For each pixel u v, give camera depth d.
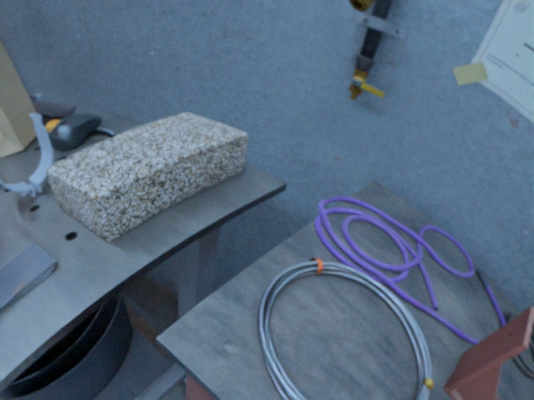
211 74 0.376
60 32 0.424
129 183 0.243
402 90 0.196
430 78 0.154
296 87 0.305
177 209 0.309
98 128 0.390
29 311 0.269
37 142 0.406
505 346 0.156
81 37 0.420
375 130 0.279
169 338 0.254
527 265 0.216
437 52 0.118
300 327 0.254
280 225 0.601
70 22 0.380
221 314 0.260
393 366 0.241
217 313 0.260
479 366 0.183
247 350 0.248
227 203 0.311
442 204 0.283
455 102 0.155
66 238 0.305
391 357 0.244
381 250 0.289
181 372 0.897
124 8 0.299
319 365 0.243
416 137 0.238
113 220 0.269
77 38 0.427
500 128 0.132
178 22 0.293
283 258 0.281
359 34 0.165
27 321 0.266
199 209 0.308
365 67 0.193
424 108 0.195
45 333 0.260
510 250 0.229
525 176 0.145
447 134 0.198
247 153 0.500
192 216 0.304
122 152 0.261
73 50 0.475
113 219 0.268
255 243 0.711
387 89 0.211
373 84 0.219
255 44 0.271
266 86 0.337
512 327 0.160
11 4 0.355
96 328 0.754
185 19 0.281
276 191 0.329
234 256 0.816
